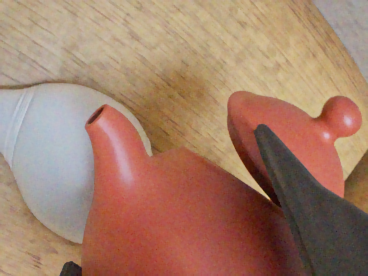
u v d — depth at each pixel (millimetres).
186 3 157
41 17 141
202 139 199
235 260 72
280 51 184
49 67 155
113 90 170
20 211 187
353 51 193
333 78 203
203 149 203
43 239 199
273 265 73
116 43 158
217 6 162
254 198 77
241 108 88
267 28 175
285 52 185
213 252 72
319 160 83
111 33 155
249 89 192
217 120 196
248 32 174
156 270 74
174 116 187
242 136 82
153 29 160
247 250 73
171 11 157
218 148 205
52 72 156
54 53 152
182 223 74
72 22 147
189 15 161
